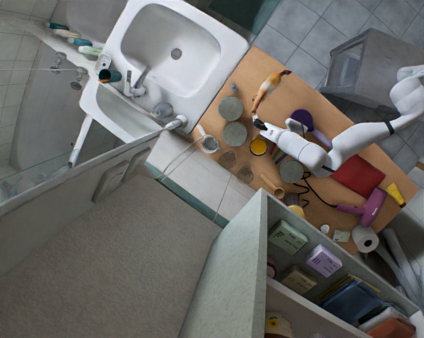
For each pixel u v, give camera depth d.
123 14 0.977
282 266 0.614
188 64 1.133
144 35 1.108
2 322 0.218
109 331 0.306
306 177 1.040
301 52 1.633
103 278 0.376
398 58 0.895
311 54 1.622
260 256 0.335
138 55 1.144
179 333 0.366
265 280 0.295
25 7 1.110
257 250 0.346
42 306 0.272
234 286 0.325
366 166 0.964
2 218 0.207
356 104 1.660
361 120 1.687
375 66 0.937
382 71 0.935
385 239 1.364
